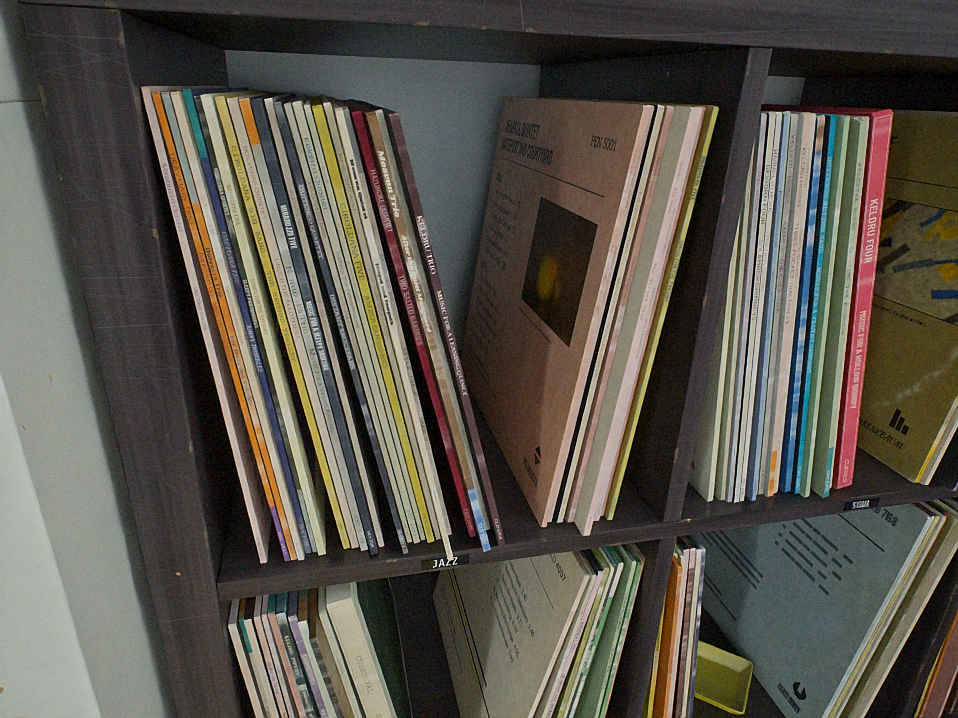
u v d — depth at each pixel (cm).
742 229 43.8
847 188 43.5
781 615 77.0
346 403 41.5
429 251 37.1
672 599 55.2
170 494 39.4
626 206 41.1
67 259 34.5
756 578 81.5
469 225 80.2
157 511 39.7
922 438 56.6
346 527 45.7
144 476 38.5
